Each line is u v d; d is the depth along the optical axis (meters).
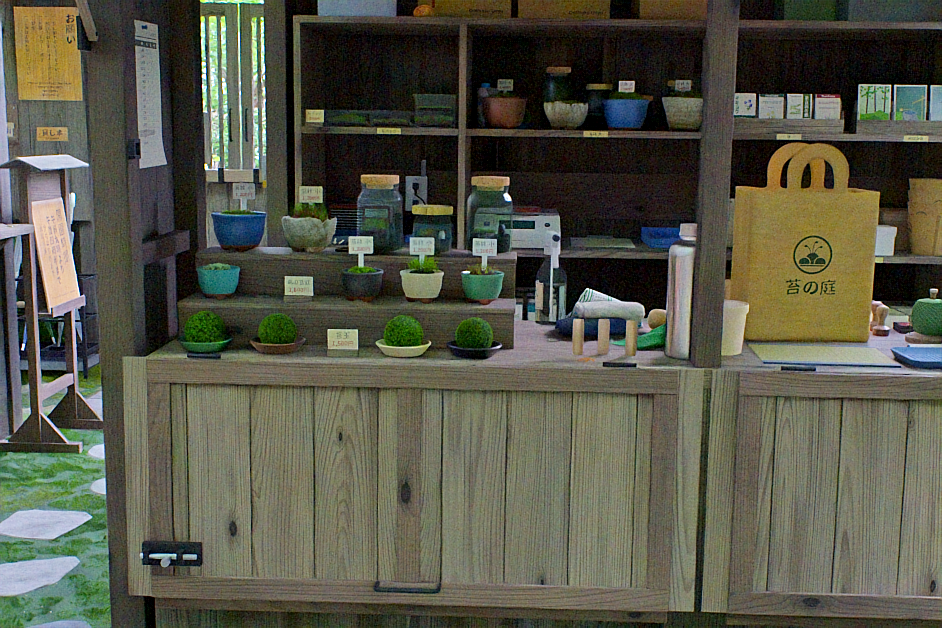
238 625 2.272
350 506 2.200
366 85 4.029
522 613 2.225
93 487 4.024
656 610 2.193
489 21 3.509
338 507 2.201
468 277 2.308
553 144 4.040
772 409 2.143
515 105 3.589
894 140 3.524
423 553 2.207
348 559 2.215
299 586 2.213
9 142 5.826
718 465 2.161
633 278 4.105
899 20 3.699
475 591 2.201
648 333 2.377
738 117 3.588
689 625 2.237
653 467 2.155
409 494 2.180
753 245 2.403
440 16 3.667
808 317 2.431
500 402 2.161
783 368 2.125
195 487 2.206
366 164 4.077
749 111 3.587
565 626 2.248
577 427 2.162
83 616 2.986
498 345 2.239
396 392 2.166
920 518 2.161
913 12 3.694
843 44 3.944
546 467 2.174
